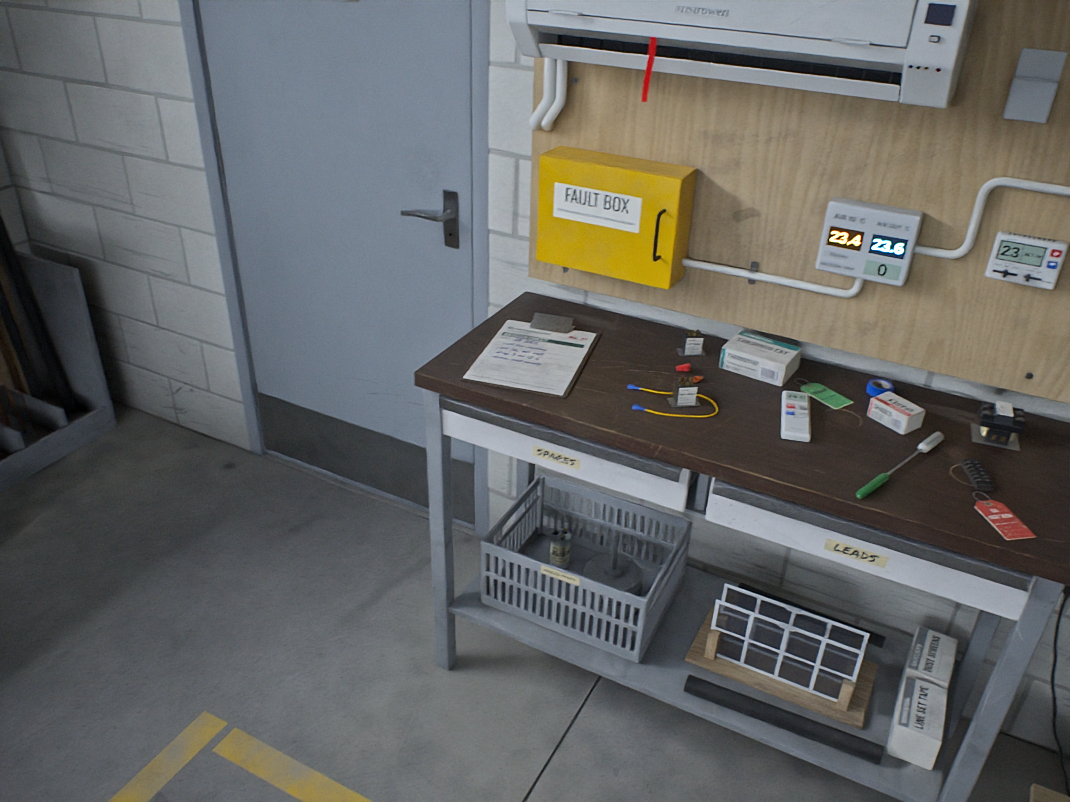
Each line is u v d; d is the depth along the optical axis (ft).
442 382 5.956
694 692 6.389
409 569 8.602
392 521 9.227
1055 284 5.292
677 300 6.545
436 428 6.273
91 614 7.970
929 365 5.872
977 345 5.667
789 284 6.016
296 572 8.522
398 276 8.047
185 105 8.291
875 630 7.247
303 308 8.825
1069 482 5.111
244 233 8.748
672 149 6.048
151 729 6.927
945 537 4.718
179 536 8.930
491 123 6.837
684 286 6.467
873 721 6.285
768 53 4.983
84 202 9.659
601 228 6.219
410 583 8.433
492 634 7.897
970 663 6.654
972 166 5.222
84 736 6.852
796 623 6.481
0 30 9.057
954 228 5.422
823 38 4.709
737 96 5.686
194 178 8.666
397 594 8.301
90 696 7.184
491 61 6.611
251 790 6.494
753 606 7.256
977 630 6.501
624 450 5.552
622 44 5.528
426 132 7.215
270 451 10.139
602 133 6.237
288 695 7.253
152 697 7.195
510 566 7.539
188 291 9.485
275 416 9.802
